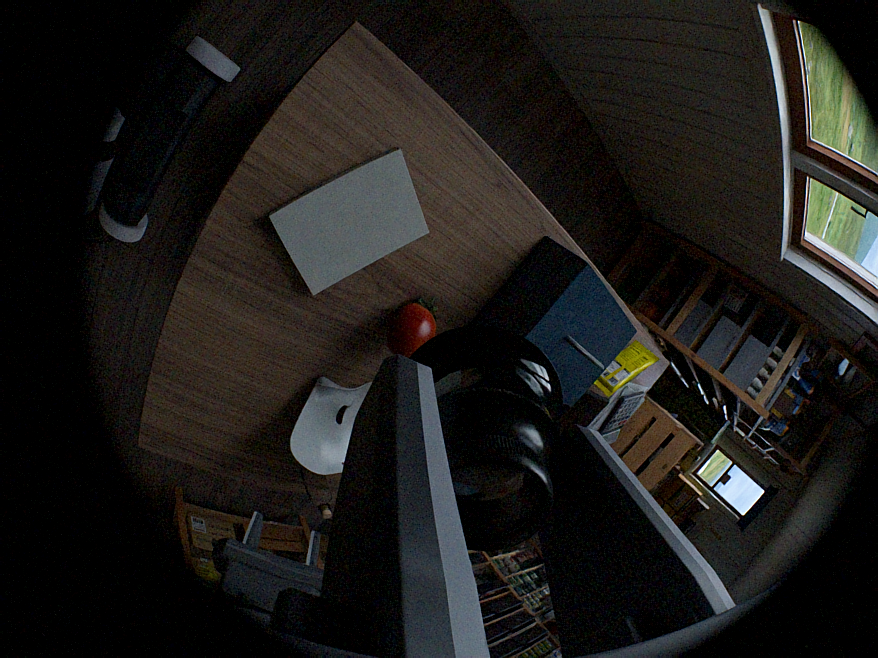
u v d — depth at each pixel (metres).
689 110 0.968
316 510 1.877
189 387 0.343
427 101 0.357
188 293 0.304
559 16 0.983
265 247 0.338
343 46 0.281
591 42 1.007
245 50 0.744
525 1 1.004
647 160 1.501
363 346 0.466
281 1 0.715
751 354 1.458
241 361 0.376
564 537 0.062
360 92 0.316
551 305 0.477
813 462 2.465
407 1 0.922
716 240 1.592
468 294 0.517
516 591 2.539
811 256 1.075
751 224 1.211
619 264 2.069
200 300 0.316
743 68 0.632
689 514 2.847
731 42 0.588
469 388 0.066
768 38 0.478
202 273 0.306
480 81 1.212
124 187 0.566
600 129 1.541
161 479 1.145
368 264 0.404
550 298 0.483
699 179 1.279
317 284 0.380
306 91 0.286
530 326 0.481
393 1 0.901
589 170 1.696
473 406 0.064
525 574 2.682
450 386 0.069
